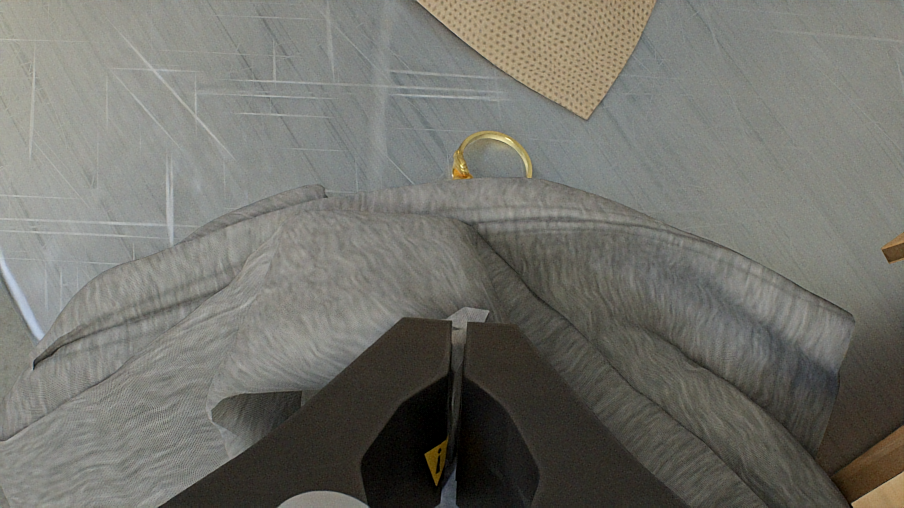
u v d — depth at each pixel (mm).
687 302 341
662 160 367
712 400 321
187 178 354
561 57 371
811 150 372
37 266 343
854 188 369
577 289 336
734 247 360
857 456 344
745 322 334
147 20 368
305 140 360
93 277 343
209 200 352
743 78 378
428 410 230
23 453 310
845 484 313
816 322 318
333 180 357
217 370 288
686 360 331
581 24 372
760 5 386
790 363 337
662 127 370
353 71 368
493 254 317
